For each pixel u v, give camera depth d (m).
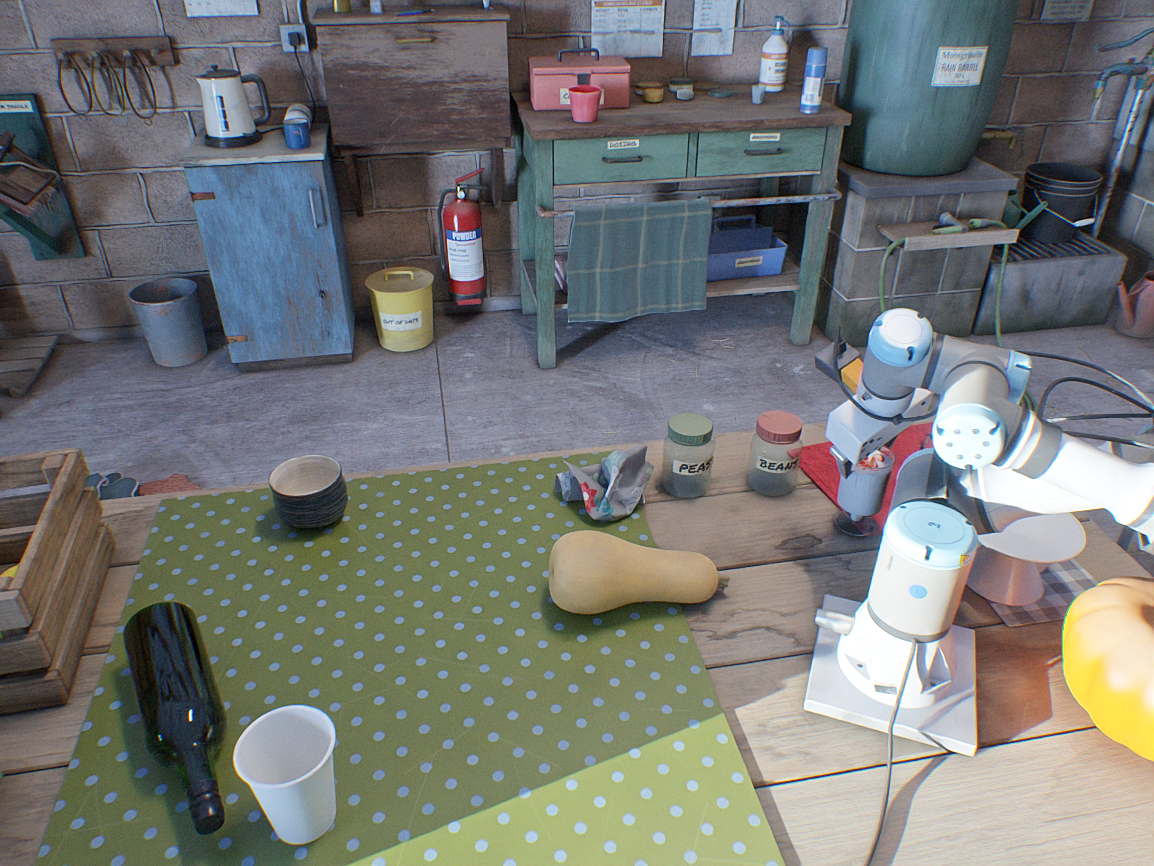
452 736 0.934
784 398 3.050
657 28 3.173
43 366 3.234
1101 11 3.465
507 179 3.372
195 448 2.783
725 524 1.241
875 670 0.946
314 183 2.850
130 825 0.846
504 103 2.967
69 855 0.820
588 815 0.856
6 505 1.114
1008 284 3.352
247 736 0.806
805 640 1.054
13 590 0.886
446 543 1.202
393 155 3.238
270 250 2.940
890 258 3.193
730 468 1.357
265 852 0.823
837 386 3.121
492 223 3.454
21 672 0.948
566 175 2.853
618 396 3.060
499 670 1.011
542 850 0.825
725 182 3.549
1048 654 1.035
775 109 2.969
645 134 2.811
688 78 3.218
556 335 3.461
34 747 0.924
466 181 3.346
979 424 0.797
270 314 3.060
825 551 1.192
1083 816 0.858
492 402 3.025
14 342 3.270
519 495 1.295
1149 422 2.919
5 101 2.882
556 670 1.011
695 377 3.175
